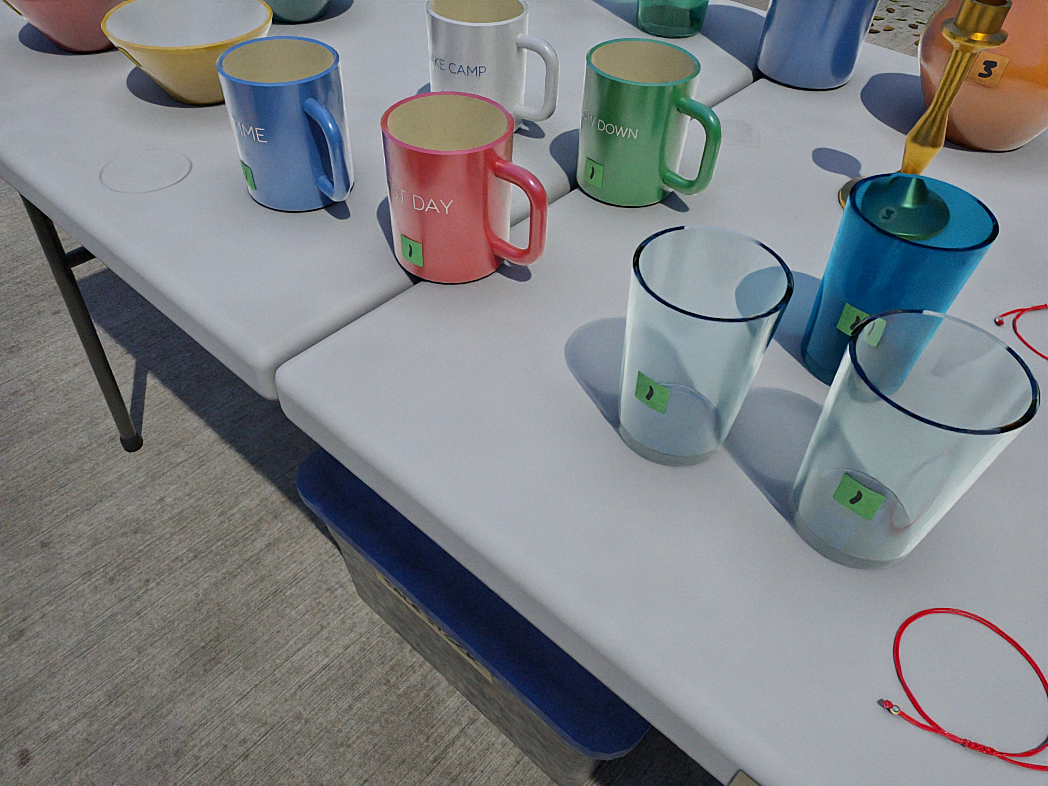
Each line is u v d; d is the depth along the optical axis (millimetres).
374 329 459
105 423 1364
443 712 1029
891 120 685
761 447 405
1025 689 317
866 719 305
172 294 484
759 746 298
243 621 1109
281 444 1345
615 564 351
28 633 1084
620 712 754
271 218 538
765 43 725
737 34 815
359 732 1006
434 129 490
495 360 444
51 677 1041
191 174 575
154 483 1276
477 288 491
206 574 1160
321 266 501
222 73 483
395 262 507
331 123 477
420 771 975
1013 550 365
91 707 1015
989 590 349
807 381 442
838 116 686
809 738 299
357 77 705
